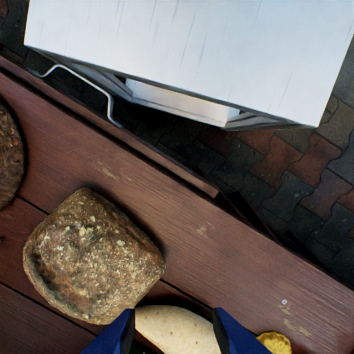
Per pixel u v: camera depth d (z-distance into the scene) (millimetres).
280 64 356
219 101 381
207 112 946
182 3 346
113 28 356
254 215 740
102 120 353
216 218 347
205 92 367
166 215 349
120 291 290
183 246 357
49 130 333
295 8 342
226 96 367
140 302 377
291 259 354
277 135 1099
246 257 356
